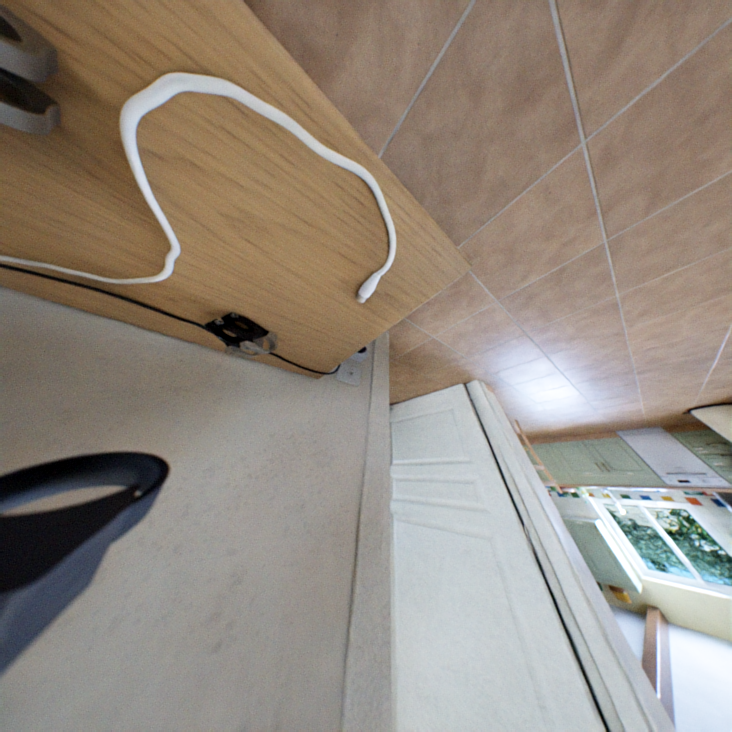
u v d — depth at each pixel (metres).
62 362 0.245
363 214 0.172
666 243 0.573
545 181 0.456
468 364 1.200
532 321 0.865
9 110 0.104
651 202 0.489
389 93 0.354
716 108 0.364
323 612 0.257
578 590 0.643
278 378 0.419
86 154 0.141
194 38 0.103
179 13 0.098
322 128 0.130
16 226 0.184
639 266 0.636
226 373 0.359
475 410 1.381
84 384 0.246
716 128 0.385
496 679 0.648
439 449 1.263
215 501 0.256
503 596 0.735
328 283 0.234
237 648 0.204
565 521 2.816
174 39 0.104
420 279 0.228
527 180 0.455
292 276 0.226
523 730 0.569
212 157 0.142
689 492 2.341
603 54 0.319
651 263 0.627
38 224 0.182
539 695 0.583
